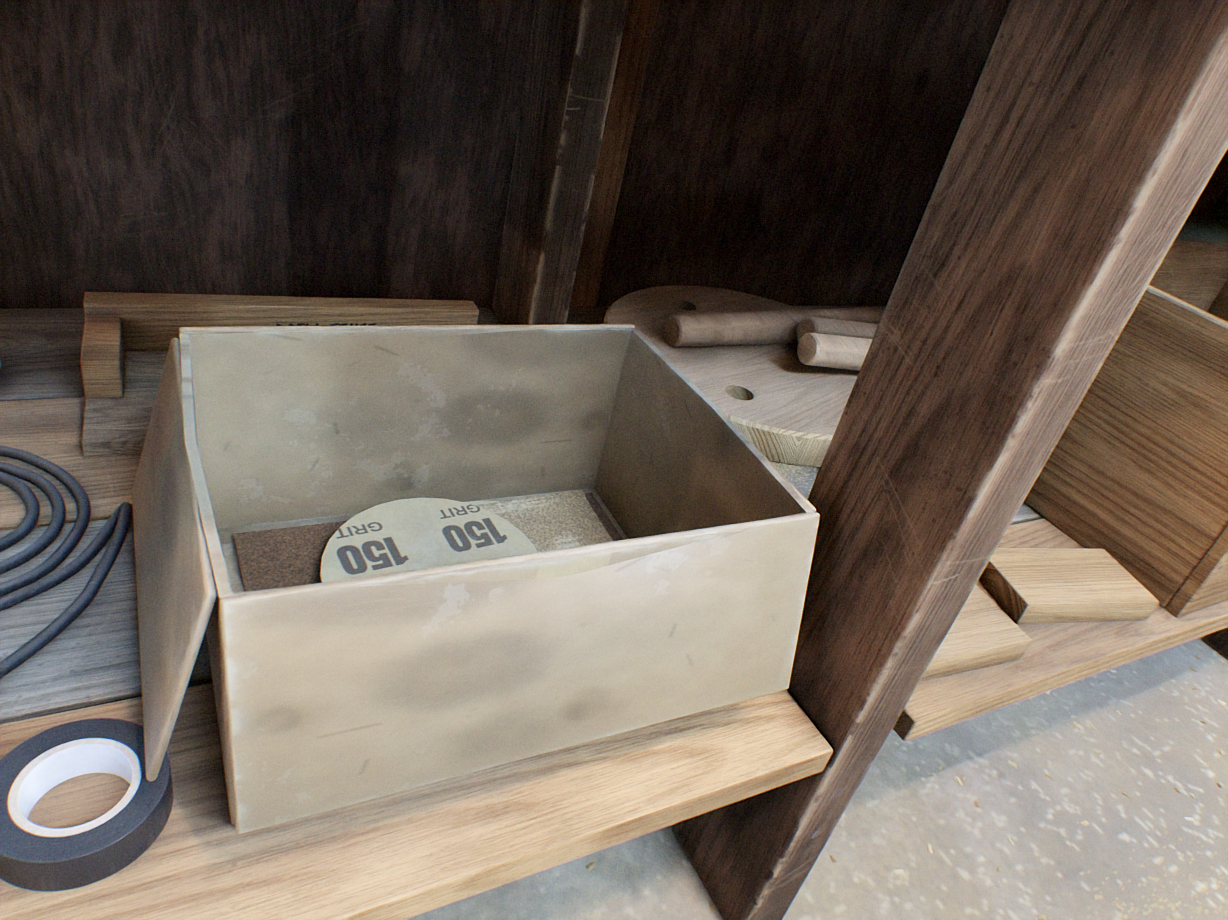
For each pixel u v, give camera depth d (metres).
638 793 0.411
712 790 0.422
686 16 0.910
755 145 1.042
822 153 1.095
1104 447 0.671
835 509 0.446
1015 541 0.681
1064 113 0.320
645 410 0.539
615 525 0.579
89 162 0.741
